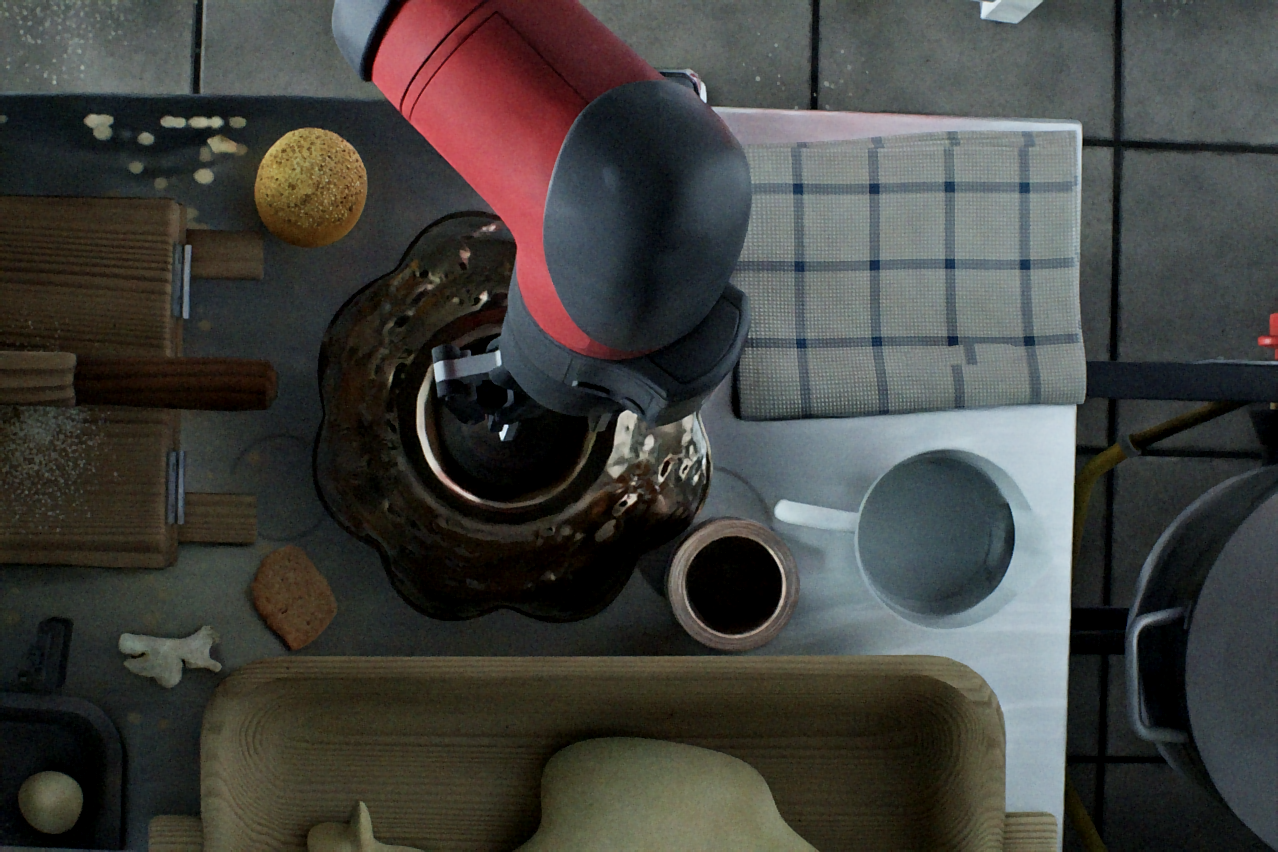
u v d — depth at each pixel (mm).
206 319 1815
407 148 1820
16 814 1809
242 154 1816
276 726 1770
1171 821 2723
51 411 1733
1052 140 1829
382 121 1819
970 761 1744
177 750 1814
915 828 1808
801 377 1813
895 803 1812
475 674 1716
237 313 1816
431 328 1731
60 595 1811
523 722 1800
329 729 1797
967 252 1827
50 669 1771
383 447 1734
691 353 1216
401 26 1123
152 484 1736
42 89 2685
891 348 1823
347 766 1800
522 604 1782
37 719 1802
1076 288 1829
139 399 1686
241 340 1816
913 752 1808
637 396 1234
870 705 1789
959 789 1758
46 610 1811
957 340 1826
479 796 1803
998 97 2718
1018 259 1827
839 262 1824
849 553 1830
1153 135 2723
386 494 1751
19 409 1733
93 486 1735
